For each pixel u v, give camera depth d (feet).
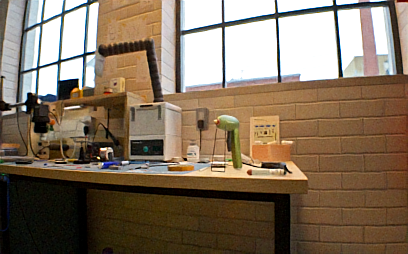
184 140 4.527
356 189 3.475
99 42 5.413
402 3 3.608
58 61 6.930
